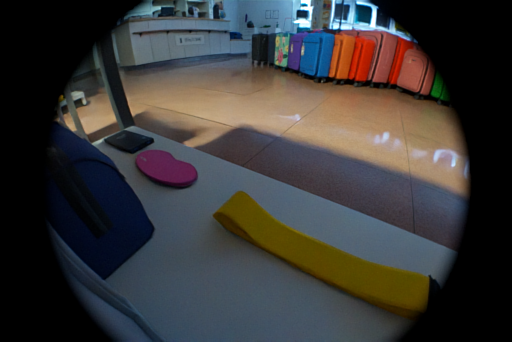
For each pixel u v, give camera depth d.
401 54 1.853
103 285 0.142
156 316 0.180
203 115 1.154
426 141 0.975
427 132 1.090
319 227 0.279
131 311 0.153
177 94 1.582
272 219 0.275
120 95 0.510
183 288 0.206
